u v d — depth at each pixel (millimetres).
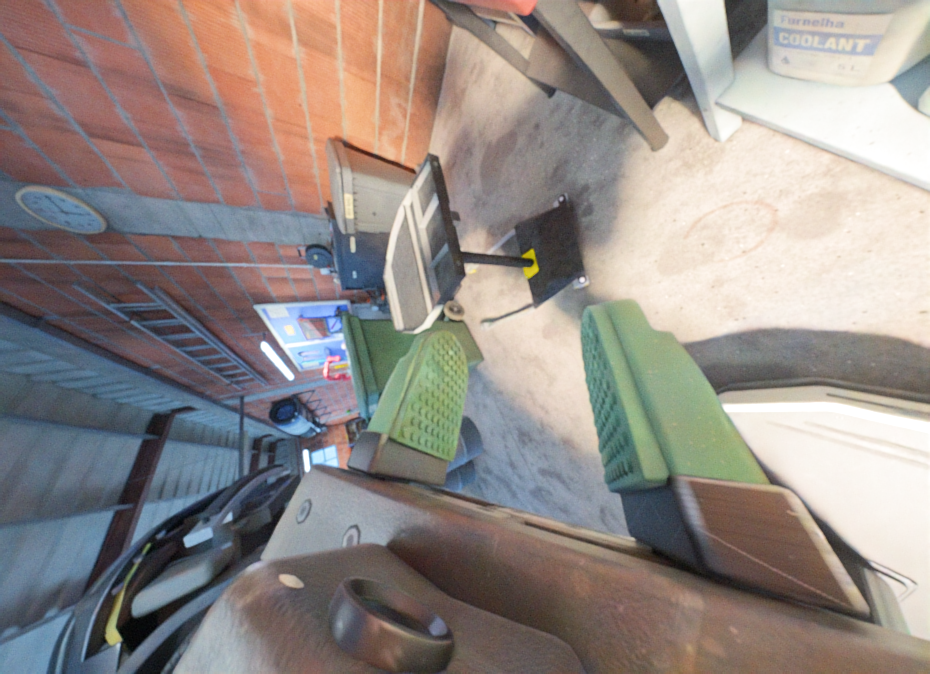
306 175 1617
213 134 1255
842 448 343
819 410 357
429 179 594
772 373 526
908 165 274
